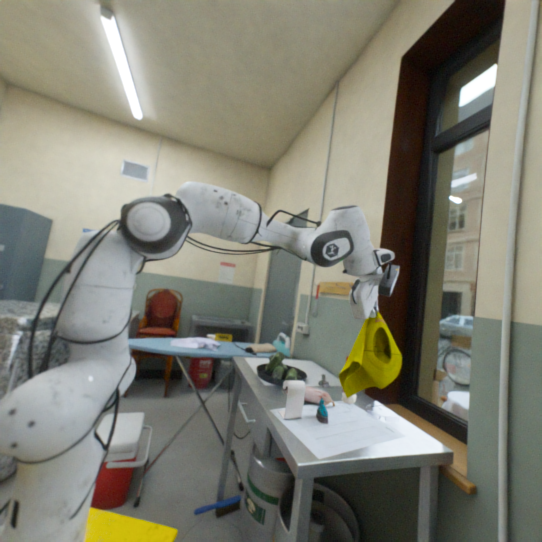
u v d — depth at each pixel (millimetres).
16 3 2025
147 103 2860
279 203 3260
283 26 1838
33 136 3000
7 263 2488
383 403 1368
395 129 1471
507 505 757
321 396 1088
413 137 1516
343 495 1361
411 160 1504
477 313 893
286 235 703
